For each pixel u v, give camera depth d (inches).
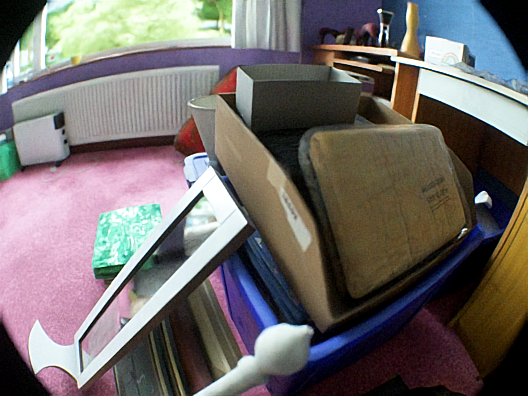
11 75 47.70
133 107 61.48
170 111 64.42
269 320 10.69
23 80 49.21
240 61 64.40
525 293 13.56
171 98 62.90
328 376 20.62
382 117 24.71
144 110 62.89
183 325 15.15
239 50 62.69
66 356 17.00
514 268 15.78
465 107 20.83
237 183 17.76
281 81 14.32
